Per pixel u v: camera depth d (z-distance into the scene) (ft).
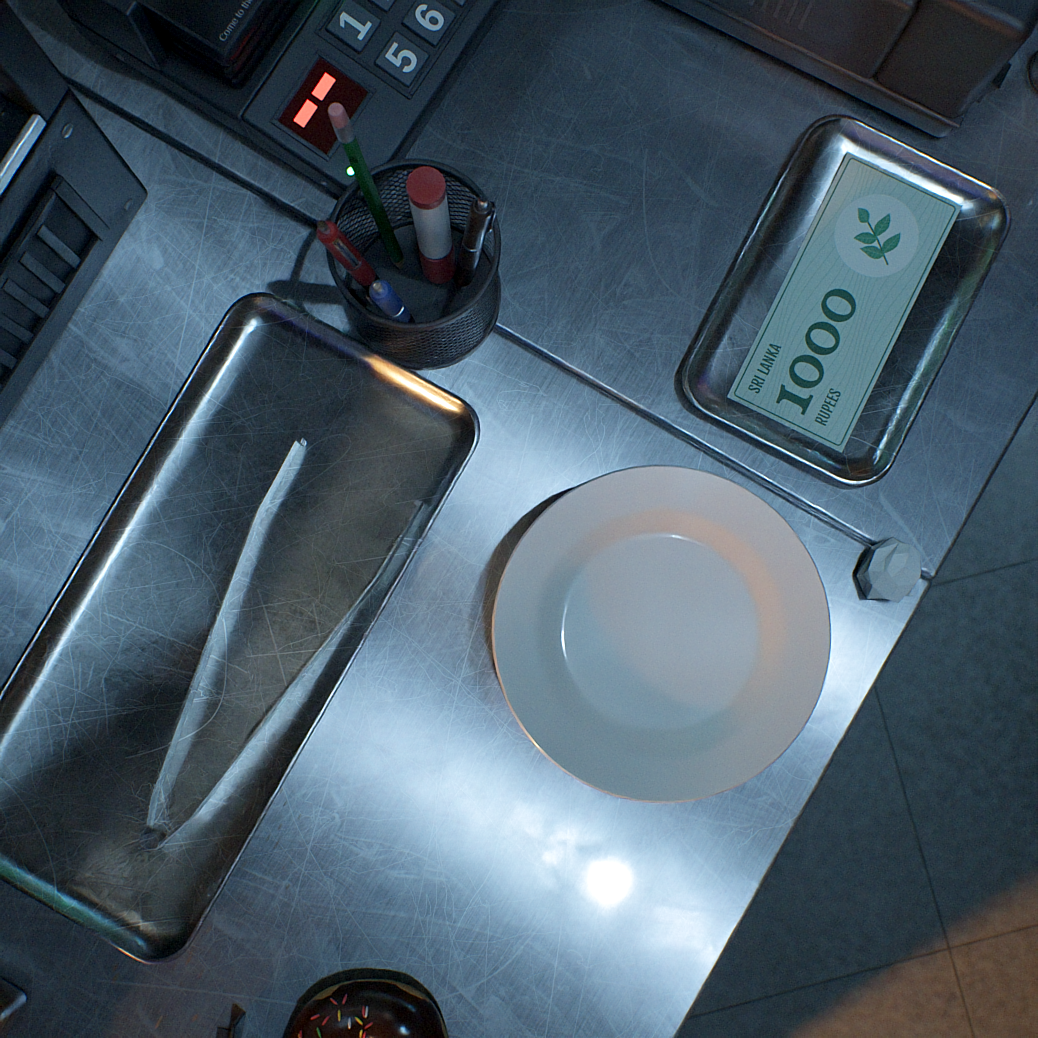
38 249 2.228
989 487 5.449
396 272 2.496
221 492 2.456
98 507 2.466
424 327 2.172
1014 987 5.273
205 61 2.359
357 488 2.457
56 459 2.474
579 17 2.551
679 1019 2.387
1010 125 2.534
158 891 2.392
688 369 2.445
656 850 2.413
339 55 2.429
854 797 5.337
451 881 2.407
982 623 5.400
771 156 2.528
